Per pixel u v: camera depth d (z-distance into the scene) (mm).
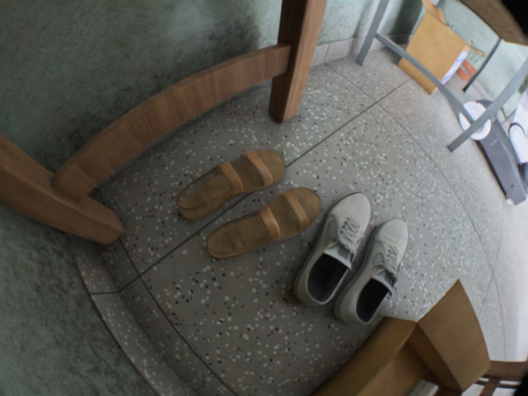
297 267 399
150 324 353
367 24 540
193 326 357
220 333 353
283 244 415
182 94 269
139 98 354
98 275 342
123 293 372
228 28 333
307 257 406
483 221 428
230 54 405
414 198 454
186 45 317
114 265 392
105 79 263
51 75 172
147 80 331
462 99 720
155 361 297
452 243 406
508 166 374
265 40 420
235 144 495
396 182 468
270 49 299
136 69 293
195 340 346
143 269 393
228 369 326
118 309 327
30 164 167
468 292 347
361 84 607
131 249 406
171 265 398
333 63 647
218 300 376
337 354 332
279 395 302
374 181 467
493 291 325
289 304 374
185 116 312
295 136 506
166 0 203
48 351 115
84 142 330
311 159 483
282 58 328
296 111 509
